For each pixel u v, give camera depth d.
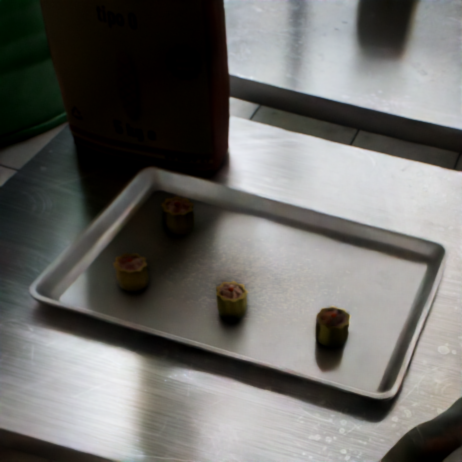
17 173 0.990
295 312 0.870
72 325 0.827
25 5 1.285
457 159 1.488
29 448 0.742
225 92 0.996
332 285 0.906
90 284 0.870
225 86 0.991
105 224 0.924
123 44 0.910
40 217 0.939
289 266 0.922
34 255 0.894
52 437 0.729
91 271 0.884
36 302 0.845
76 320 0.832
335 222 0.962
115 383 0.779
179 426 0.750
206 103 0.957
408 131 1.142
